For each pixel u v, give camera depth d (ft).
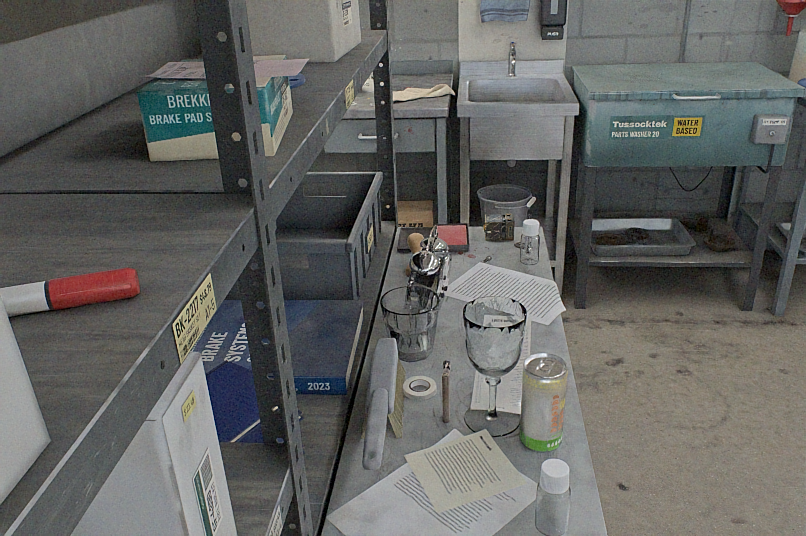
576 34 10.151
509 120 8.949
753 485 6.779
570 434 2.984
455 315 3.906
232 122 1.824
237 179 1.893
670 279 10.573
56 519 0.954
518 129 8.989
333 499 2.703
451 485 2.736
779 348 8.835
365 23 10.361
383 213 5.147
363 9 10.276
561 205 9.441
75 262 1.549
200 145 2.171
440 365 3.478
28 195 1.955
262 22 3.562
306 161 2.365
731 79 8.816
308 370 3.307
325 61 3.598
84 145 2.387
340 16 3.653
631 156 8.840
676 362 8.651
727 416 7.705
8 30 2.360
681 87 8.533
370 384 3.023
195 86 2.128
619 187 11.099
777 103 8.392
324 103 2.797
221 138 1.846
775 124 8.335
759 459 7.092
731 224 11.191
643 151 8.798
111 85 3.033
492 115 8.921
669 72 9.324
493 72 10.431
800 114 10.349
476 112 8.924
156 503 1.468
